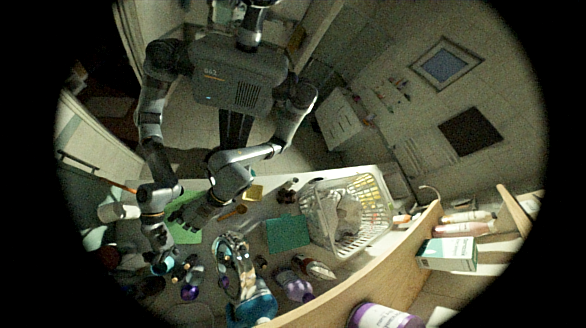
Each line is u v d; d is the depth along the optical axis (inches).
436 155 45.05
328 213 22.17
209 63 11.50
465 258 7.86
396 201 43.29
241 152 13.97
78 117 14.31
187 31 55.35
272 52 15.16
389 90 63.26
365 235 21.28
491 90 28.41
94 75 40.49
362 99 78.55
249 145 66.57
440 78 44.75
